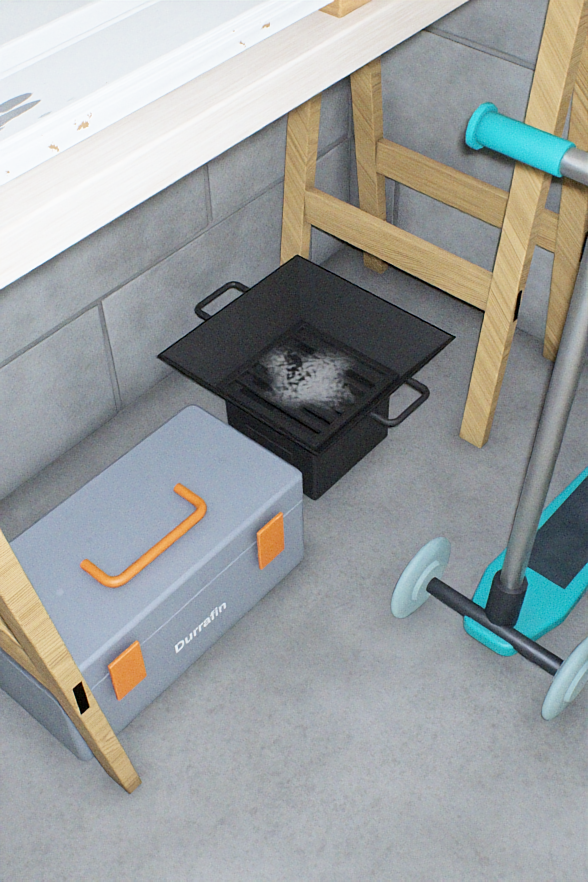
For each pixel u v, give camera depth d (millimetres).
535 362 1726
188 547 1267
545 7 1408
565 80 1222
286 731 1297
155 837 1212
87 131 681
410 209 1787
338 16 822
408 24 868
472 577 1445
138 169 710
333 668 1355
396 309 1528
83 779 1261
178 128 723
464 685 1335
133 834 1215
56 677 1001
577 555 1389
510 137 949
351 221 1553
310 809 1231
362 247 1569
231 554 1295
